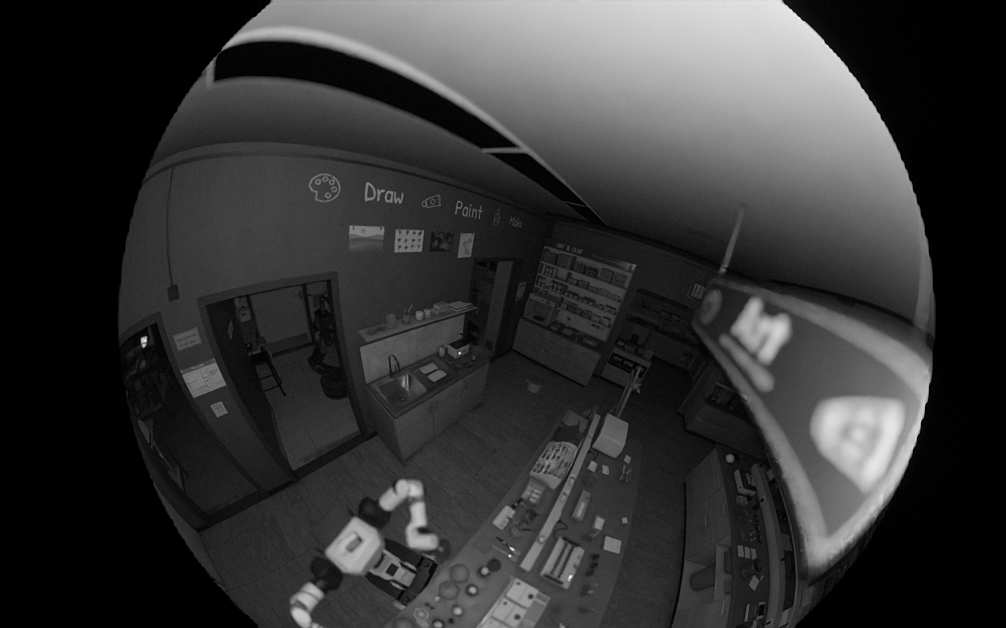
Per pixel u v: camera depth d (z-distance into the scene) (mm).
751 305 432
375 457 1978
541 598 705
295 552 694
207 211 387
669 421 3707
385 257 1682
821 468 98
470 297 2945
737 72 129
